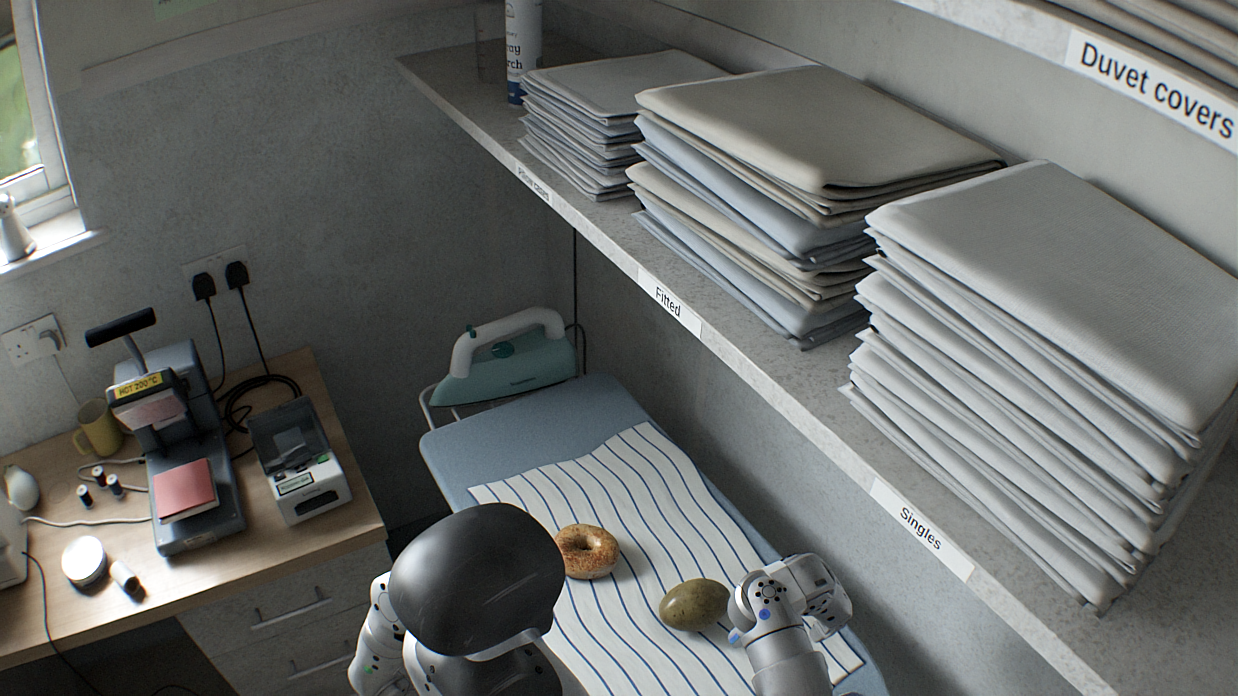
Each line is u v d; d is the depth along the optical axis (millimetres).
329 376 1617
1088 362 366
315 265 1455
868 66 798
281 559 1086
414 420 1831
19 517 988
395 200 1486
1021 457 438
